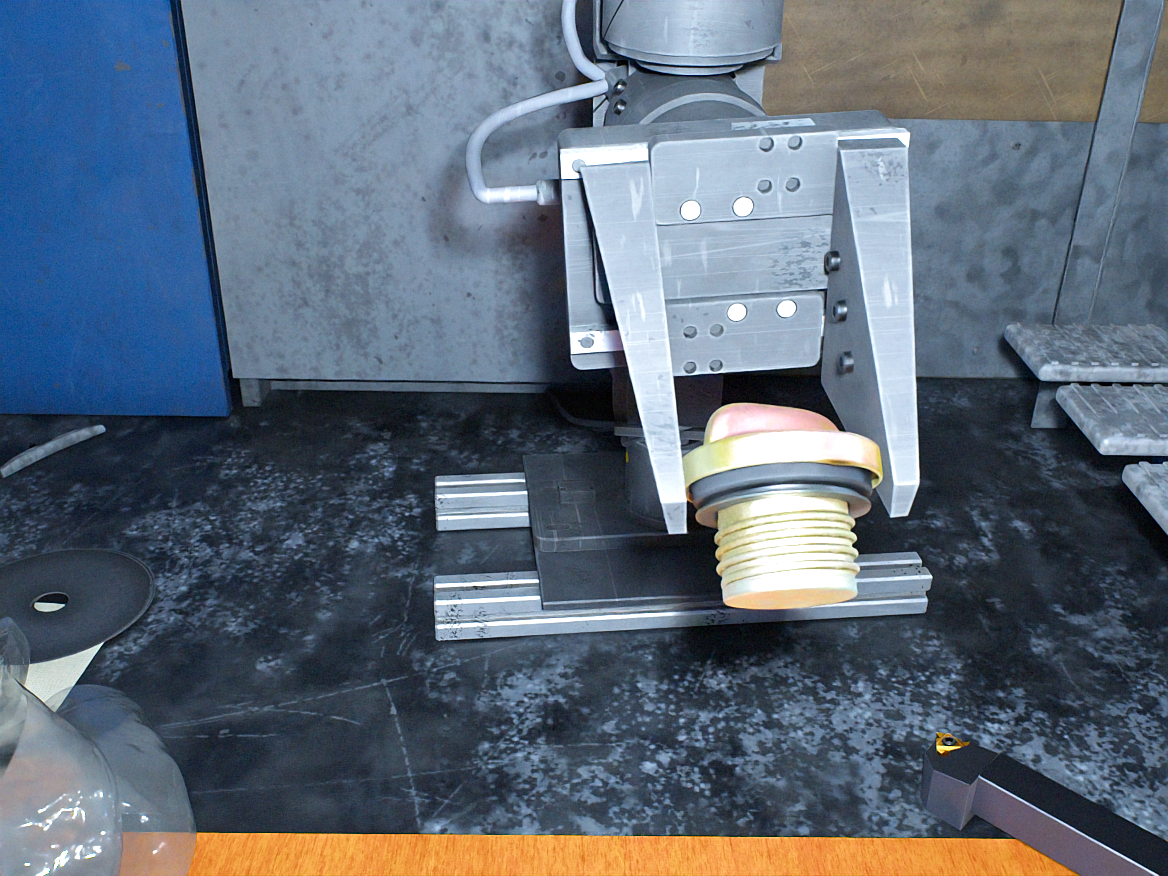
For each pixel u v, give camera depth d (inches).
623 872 22.16
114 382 38.14
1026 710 26.58
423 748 25.13
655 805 23.78
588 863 22.34
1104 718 26.39
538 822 23.32
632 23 15.10
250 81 33.69
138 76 33.60
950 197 39.39
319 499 34.28
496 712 26.19
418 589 30.34
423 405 39.95
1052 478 36.22
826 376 13.84
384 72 33.60
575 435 38.18
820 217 13.17
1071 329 31.52
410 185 35.16
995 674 27.70
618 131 13.43
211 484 34.93
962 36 36.99
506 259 36.27
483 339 37.53
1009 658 28.25
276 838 22.74
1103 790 24.39
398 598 29.97
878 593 29.52
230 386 41.00
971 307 41.26
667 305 13.46
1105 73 37.56
